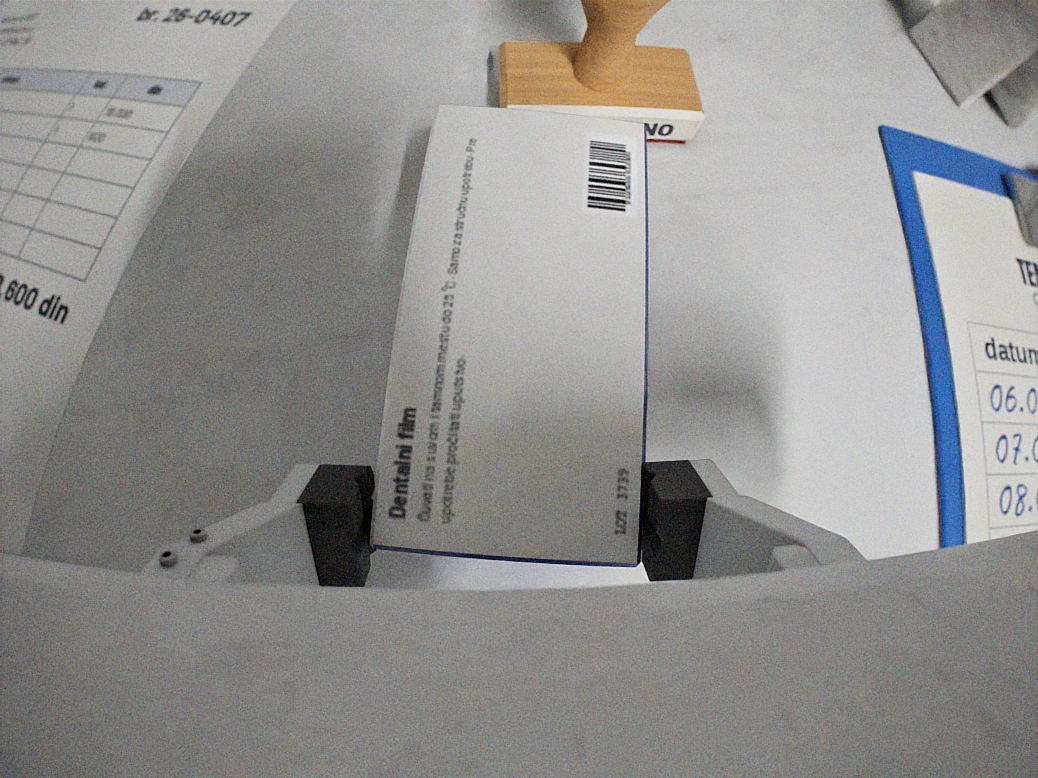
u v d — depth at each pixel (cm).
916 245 16.5
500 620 5.0
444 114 11.8
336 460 13.8
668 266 15.8
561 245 11.2
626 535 9.9
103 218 14.8
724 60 18.1
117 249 14.6
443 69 17.0
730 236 16.2
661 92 15.3
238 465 13.5
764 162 17.0
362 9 17.5
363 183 15.7
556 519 9.9
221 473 13.4
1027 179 17.4
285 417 13.9
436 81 16.8
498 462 10.1
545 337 10.7
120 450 13.3
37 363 13.5
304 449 13.7
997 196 17.4
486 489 9.9
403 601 5.3
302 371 14.2
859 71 18.8
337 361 14.4
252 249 14.9
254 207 15.3
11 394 13.2
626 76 14.7
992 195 17.4
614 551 9.9
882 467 14.8
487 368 10.5
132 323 14.1
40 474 12.8
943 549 6.0
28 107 15.8
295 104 16.3
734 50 18.3
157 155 15.5
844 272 16.3
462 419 10.2
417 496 9.8
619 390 10.6
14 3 17.4
